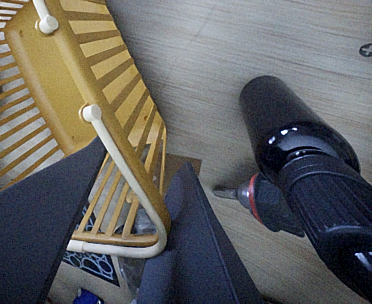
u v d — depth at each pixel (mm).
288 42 105
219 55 121
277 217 94
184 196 73
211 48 122
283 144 60
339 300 124
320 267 124
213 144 134
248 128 87
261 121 76
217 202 142
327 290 126
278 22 105
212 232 54
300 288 132
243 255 144
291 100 77
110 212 190
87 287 246
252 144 76
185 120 137
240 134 125
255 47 112
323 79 101
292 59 105
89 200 198
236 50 116
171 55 132
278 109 74
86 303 236
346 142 56
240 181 132
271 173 63
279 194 93
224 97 125
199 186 74
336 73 98
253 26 110
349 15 91
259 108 84
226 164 133
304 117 63
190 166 86
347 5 91
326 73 100
